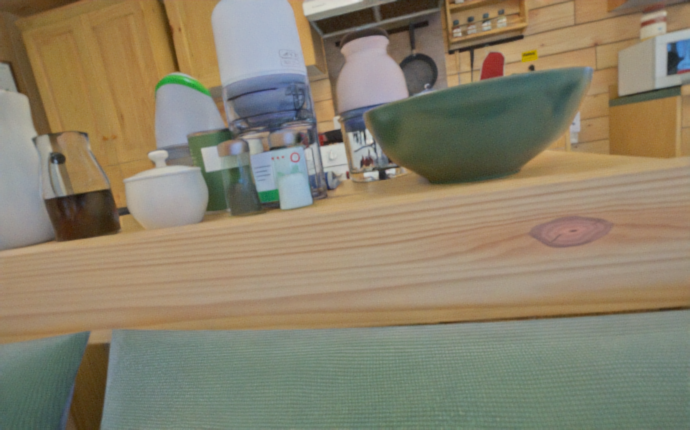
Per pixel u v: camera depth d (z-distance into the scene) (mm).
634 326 167
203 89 584
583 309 219
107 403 214
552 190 207
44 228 508
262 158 439
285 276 249
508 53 2244
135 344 232
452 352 167
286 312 255
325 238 237
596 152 2281
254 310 259
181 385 200
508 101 319
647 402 128
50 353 242
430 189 402
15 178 478
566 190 205
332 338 197
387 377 163
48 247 298
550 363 150
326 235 237
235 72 425
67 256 278
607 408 130
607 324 173
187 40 2262
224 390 188
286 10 433
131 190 401
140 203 398
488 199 214
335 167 1925
